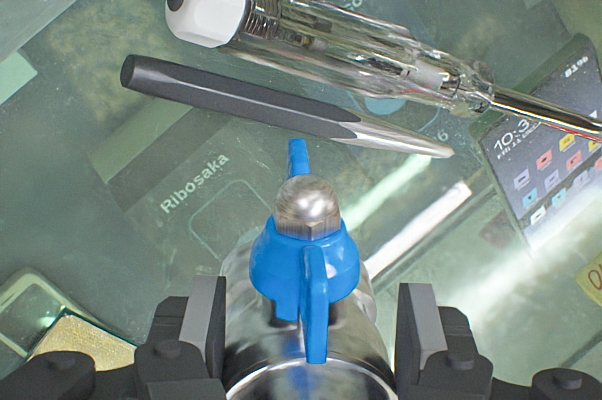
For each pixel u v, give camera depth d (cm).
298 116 35.0
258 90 34.4
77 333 36.0
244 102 34.1
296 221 25.4
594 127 39.1
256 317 27.3
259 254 26.1
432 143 37.7
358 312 27.8
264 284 25.9
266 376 25.5
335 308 26.6
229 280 29.3
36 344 35.8
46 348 35.9
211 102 33.7
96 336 36.4
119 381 22.5
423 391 20.3
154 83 32.8
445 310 26.1
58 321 35.7
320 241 25.6
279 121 34.9
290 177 27.6
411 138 37.2
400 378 25.6
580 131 38.9
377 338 27.7
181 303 26.0
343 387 25.2
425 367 22.3
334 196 25.6
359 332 27.1
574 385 21.7
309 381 25.1
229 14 31.7
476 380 21.9
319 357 24.1
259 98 34.3
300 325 26.0
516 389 22.7
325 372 25.5
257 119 34.6
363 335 27.1
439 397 20.2
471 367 22.4
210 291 25.6
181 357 22.4
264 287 26.0
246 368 25.9
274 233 25.8
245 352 26.4
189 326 23.9
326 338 24.0
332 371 25.6
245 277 28.9
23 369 21.7
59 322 35.7
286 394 24.8
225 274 29.7
